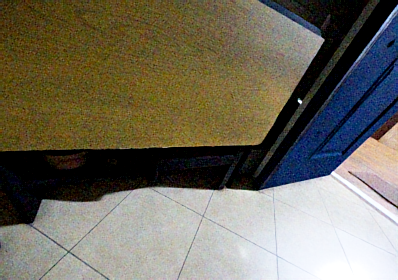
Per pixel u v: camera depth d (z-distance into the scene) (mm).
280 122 987
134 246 530
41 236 486
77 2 243
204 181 867
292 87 539
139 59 319
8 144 324
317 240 746
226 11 326
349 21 760
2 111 288
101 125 372
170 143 486
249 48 394
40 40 252
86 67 295
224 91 444
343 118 758
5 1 218
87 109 340
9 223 491
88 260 469
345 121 797
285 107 972
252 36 378
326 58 885
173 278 488
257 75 453
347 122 809
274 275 571
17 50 250
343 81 570
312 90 645
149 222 607
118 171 584
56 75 286
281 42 417
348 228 865
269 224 748
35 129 326
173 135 472
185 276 500
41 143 347
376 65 585
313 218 857
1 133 308
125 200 655
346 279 630
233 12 332
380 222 982
